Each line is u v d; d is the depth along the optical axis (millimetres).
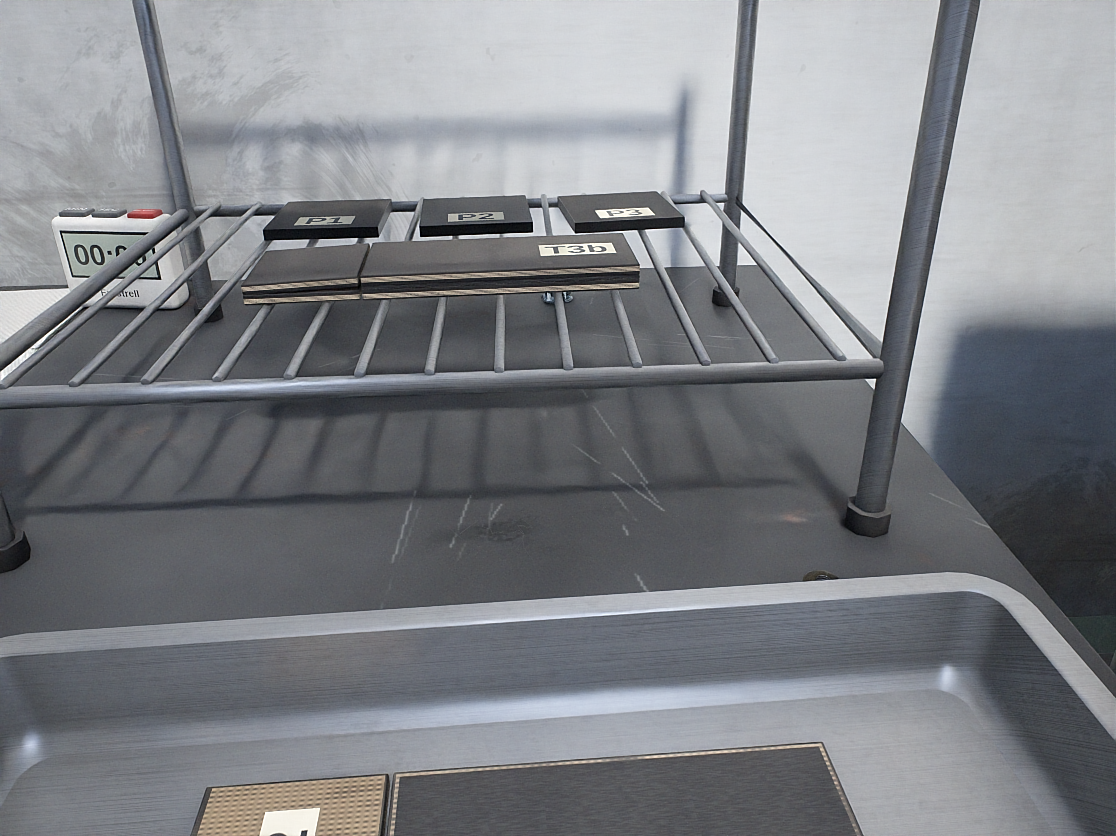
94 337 544
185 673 251
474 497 376
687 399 457
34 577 331
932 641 270
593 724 258
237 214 539
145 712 255
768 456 403
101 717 255
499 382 313
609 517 361
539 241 411
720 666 267
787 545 342
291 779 242
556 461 402
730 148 535
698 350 325
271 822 225
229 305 592
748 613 260
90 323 565
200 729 256
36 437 429
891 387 319
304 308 585
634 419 438
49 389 306
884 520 343
